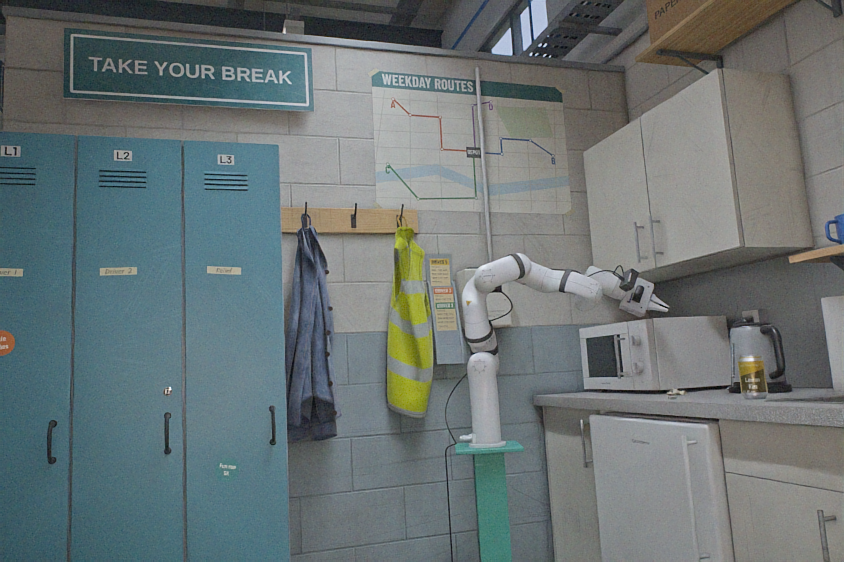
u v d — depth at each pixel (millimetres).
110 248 1944
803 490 1529
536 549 2662
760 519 1651
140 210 1985
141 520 1860
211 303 2004
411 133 2776
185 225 2016
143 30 2515
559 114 3005
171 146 2040
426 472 2578
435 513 2564
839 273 2066
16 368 1827
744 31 2360
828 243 2110
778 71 2288
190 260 2005
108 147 1985
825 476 1473
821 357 2131
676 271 2584
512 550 2632
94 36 2410
